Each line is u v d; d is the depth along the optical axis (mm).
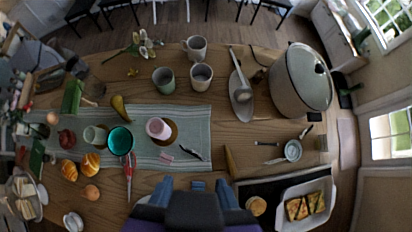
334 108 1481
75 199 474
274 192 481
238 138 579
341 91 1485
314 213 459
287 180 492
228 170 536
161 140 556
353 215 1172
